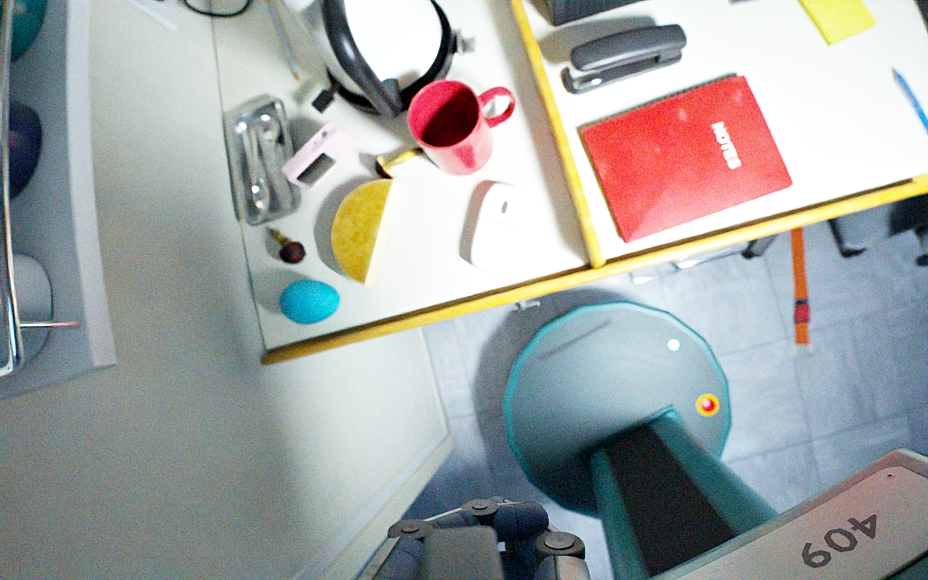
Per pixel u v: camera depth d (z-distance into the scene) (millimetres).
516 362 1013
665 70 495
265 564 472
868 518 129
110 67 426
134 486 350
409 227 551
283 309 522
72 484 297
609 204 502
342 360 799
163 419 402
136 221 429
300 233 581
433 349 1303
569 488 977
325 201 575
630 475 739
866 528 126
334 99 535
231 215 592
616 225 501
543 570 123
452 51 534
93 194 260
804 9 460
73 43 259
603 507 689
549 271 515
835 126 454
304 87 590
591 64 457
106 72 419
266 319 587
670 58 482
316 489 612
